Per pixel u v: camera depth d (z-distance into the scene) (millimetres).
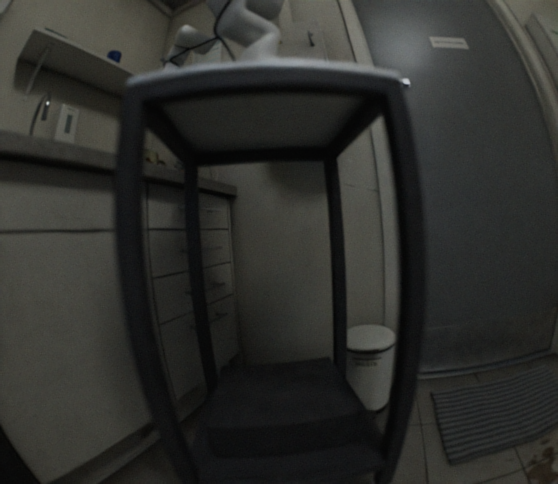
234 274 1123
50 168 368
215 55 1147
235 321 1072
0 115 440
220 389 510
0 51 318
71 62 637
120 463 422
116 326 516
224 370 605
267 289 1069
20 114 534
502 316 770
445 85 832
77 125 765
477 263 824
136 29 1044
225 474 322
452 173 856
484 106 770
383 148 879
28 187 319
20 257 300
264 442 380
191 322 799
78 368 384
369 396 710
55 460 218
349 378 751
